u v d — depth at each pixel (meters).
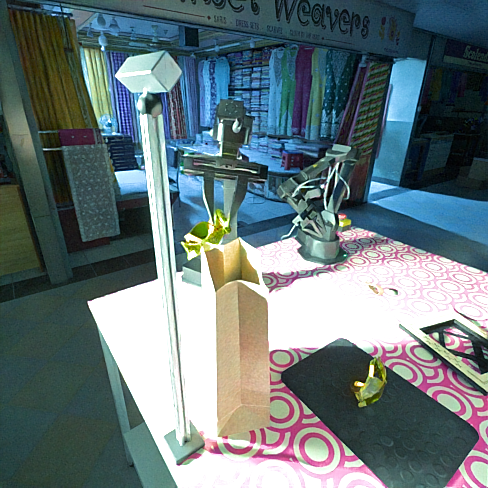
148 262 3.027
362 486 0.536
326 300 1.037
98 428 1.498
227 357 0.551
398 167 5.850
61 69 2.594
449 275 1.203
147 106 0.340
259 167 0.567
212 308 0.524
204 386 0.718
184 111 7.332
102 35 5.143
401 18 3.778
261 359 0.562
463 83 6.271
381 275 1.194
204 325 0.716
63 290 2.563
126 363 0.776
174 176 6.428
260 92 5.924
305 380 0.734
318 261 1.270
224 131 0.464
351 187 4.604
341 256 1.315
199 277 1.092
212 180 0.543
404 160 5.729
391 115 5.730
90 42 5.595
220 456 0.577
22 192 2.590
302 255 1.317
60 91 2.648
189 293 1.061
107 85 6.210
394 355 0.816
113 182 3.158
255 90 6.404
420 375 0.757
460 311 0.994
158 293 1.058
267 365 0.563
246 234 3.702
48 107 2.665
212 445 0.595
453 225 4.094
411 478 0.546
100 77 6.095
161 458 1.160
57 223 2.532
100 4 2.038
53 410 1.580
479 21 4.207
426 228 3.979
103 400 1.637
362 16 3.401
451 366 0.766
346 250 1.391
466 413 0.666
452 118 7.970
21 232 2.623
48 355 1.916
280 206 4.711
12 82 2.049
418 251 1.394
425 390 0.718
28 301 2.418
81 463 1.353
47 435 1.463
